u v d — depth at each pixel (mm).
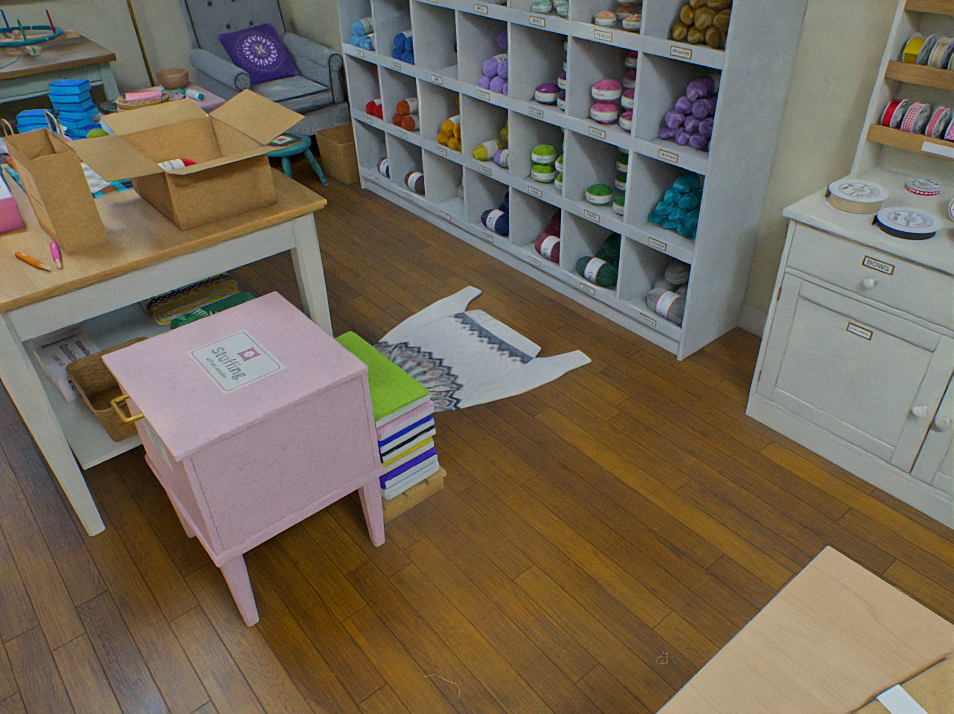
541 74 2917
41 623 1890
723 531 2070
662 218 2679
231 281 2657
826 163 2378
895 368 2003
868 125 2101
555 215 3173
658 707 1667
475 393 2579
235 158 1825
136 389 1649
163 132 2127
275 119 2042
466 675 1740
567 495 2194
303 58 4395
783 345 2244
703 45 2293
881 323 1976
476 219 3465
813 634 804
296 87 4233
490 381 2633
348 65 3723
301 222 2091
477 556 2020
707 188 2327
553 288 3163
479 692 1706
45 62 3449
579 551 2025
